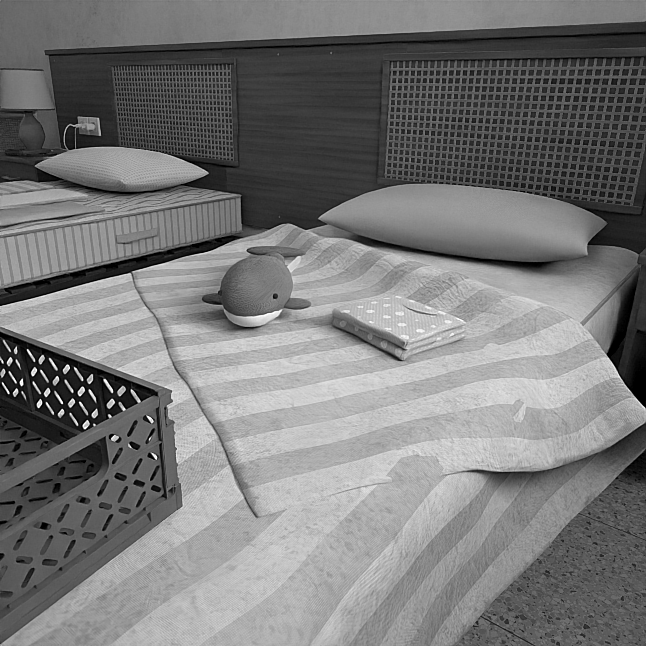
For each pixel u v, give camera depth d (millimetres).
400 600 605
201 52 2353
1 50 3286
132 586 483
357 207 1542
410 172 1940
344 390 806
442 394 796
